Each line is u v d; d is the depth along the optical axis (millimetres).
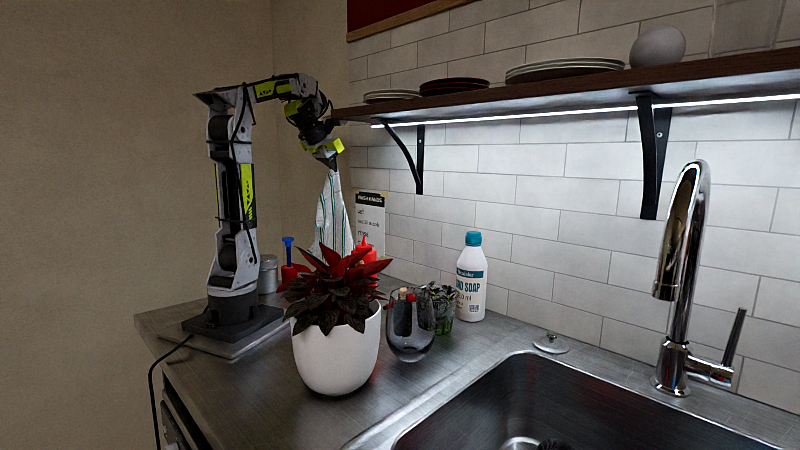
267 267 945
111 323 1216
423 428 512
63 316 1127
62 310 1123
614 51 635
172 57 1231
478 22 808
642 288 649
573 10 672
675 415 542
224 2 1319
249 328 720
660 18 585
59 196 1082
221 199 747
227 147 749
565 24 684
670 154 598
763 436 485
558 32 695
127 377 1270
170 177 1277
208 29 1295
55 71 1039
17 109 998
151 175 1236
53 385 1133
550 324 778
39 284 1078
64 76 1054
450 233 936
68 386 1160
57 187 1076
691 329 607
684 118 579
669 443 550
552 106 630
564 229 733
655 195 606
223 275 775
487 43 800
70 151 1085
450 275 954
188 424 755
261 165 1500
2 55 965
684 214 395
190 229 1345
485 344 719
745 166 537
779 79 401
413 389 575
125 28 1134
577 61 525
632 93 484
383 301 925
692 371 550
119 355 1245
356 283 539
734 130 541
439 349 697
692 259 537
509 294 838
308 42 1290
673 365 562
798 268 512
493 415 653
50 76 1034
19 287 1050
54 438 1153
